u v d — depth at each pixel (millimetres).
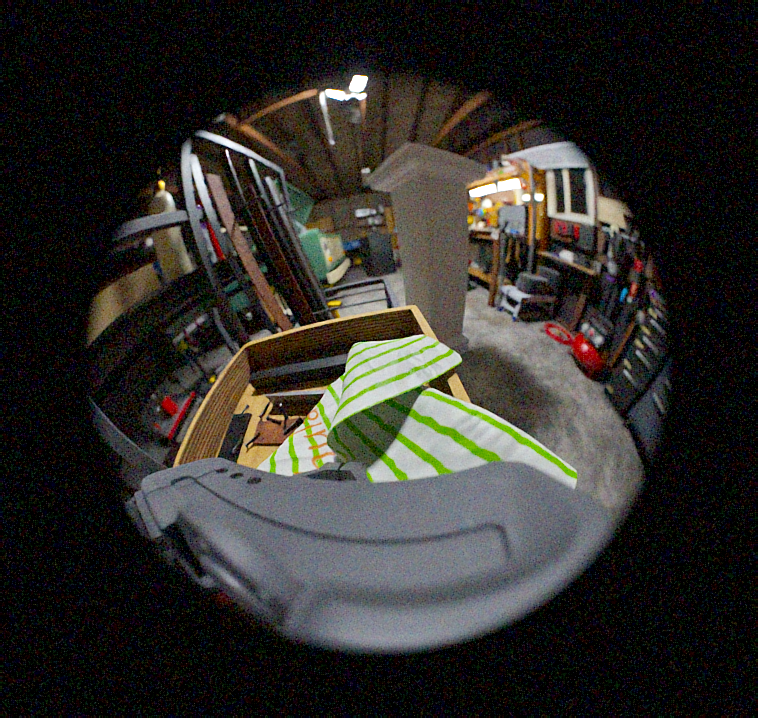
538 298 1161
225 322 262
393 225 4427
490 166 959
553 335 1095
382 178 515
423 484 56
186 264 169
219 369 1559
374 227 4467
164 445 751
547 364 893
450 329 1017
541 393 750
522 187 746
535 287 1099
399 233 788
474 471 55
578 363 794
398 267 3914
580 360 709
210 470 55
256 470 71
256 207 260
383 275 3348
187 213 91
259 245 306
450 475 58
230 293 659
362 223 4413
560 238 779
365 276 3591
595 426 426
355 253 5117
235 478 55
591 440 393
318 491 56
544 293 1131
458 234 641
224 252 206
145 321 95
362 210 3949
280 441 182
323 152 1663
